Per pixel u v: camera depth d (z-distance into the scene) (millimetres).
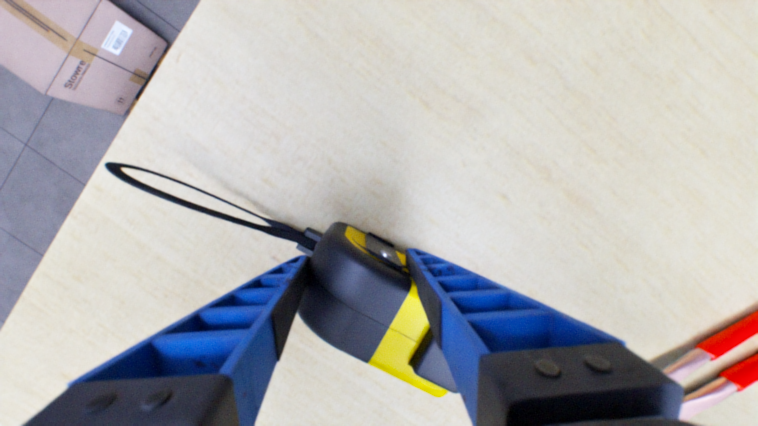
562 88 186
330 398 207
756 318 199
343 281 124
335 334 123
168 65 179
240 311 87
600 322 205
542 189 193
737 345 196
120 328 197
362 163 188
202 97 181
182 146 184
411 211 193
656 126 190
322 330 124
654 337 208
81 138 1002
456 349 76
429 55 182
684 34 184
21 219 1029
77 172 1015
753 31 185
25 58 714
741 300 206
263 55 179
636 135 191
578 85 186
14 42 709
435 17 179
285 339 96
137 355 69
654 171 194
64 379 200
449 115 186
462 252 197
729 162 194
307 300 131
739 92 189
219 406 53
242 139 185
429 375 119
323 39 179
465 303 91
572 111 188
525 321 76
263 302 103
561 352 60
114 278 193
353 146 187
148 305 196
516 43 182
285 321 97
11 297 1060
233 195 189
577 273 201
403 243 195
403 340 124
